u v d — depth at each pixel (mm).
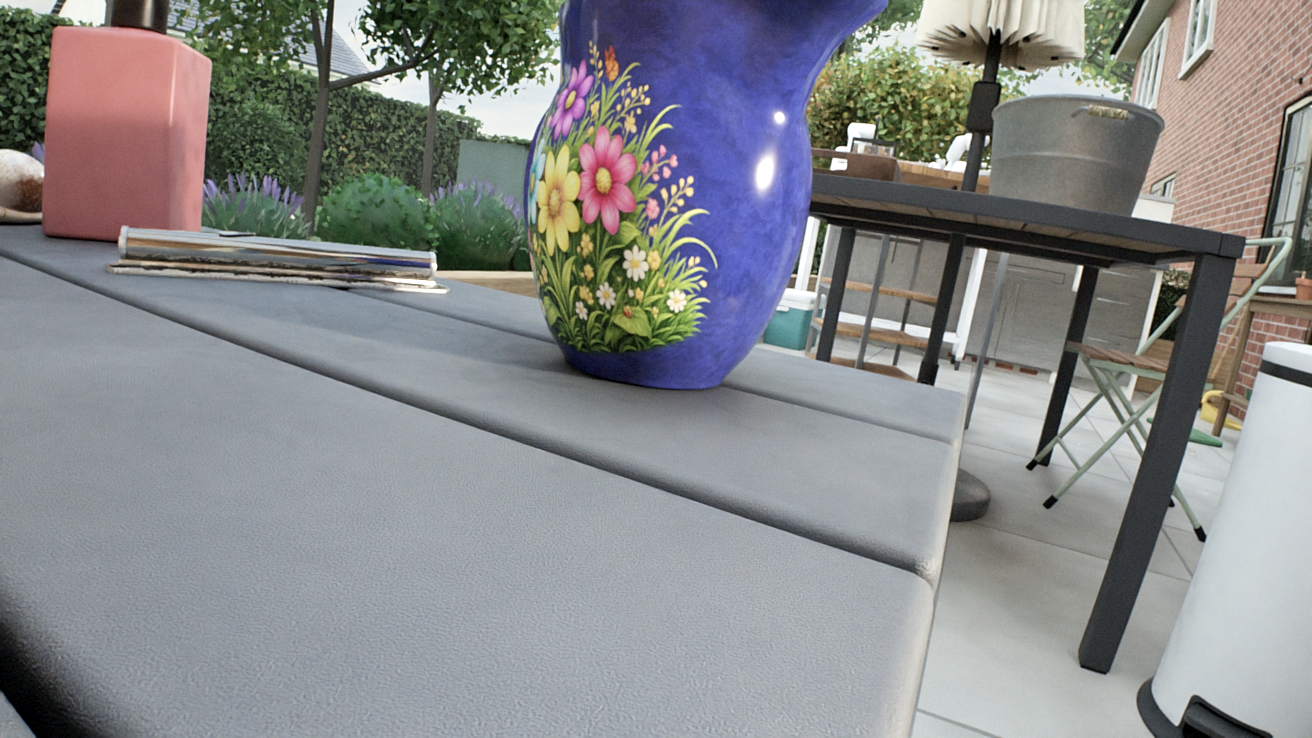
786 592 109
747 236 208
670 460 163
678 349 219
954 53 1753
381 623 85
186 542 95
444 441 153
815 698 83
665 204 200
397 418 163
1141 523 1028
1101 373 4293
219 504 108
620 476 150
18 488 99
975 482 1870
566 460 153
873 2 185
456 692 75
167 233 310
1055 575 1453
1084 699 1001
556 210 215
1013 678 1044
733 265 209
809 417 225
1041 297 4413
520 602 95
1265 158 4503
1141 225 982
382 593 92
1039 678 1050
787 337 4161
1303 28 3866
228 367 182
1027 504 1911
